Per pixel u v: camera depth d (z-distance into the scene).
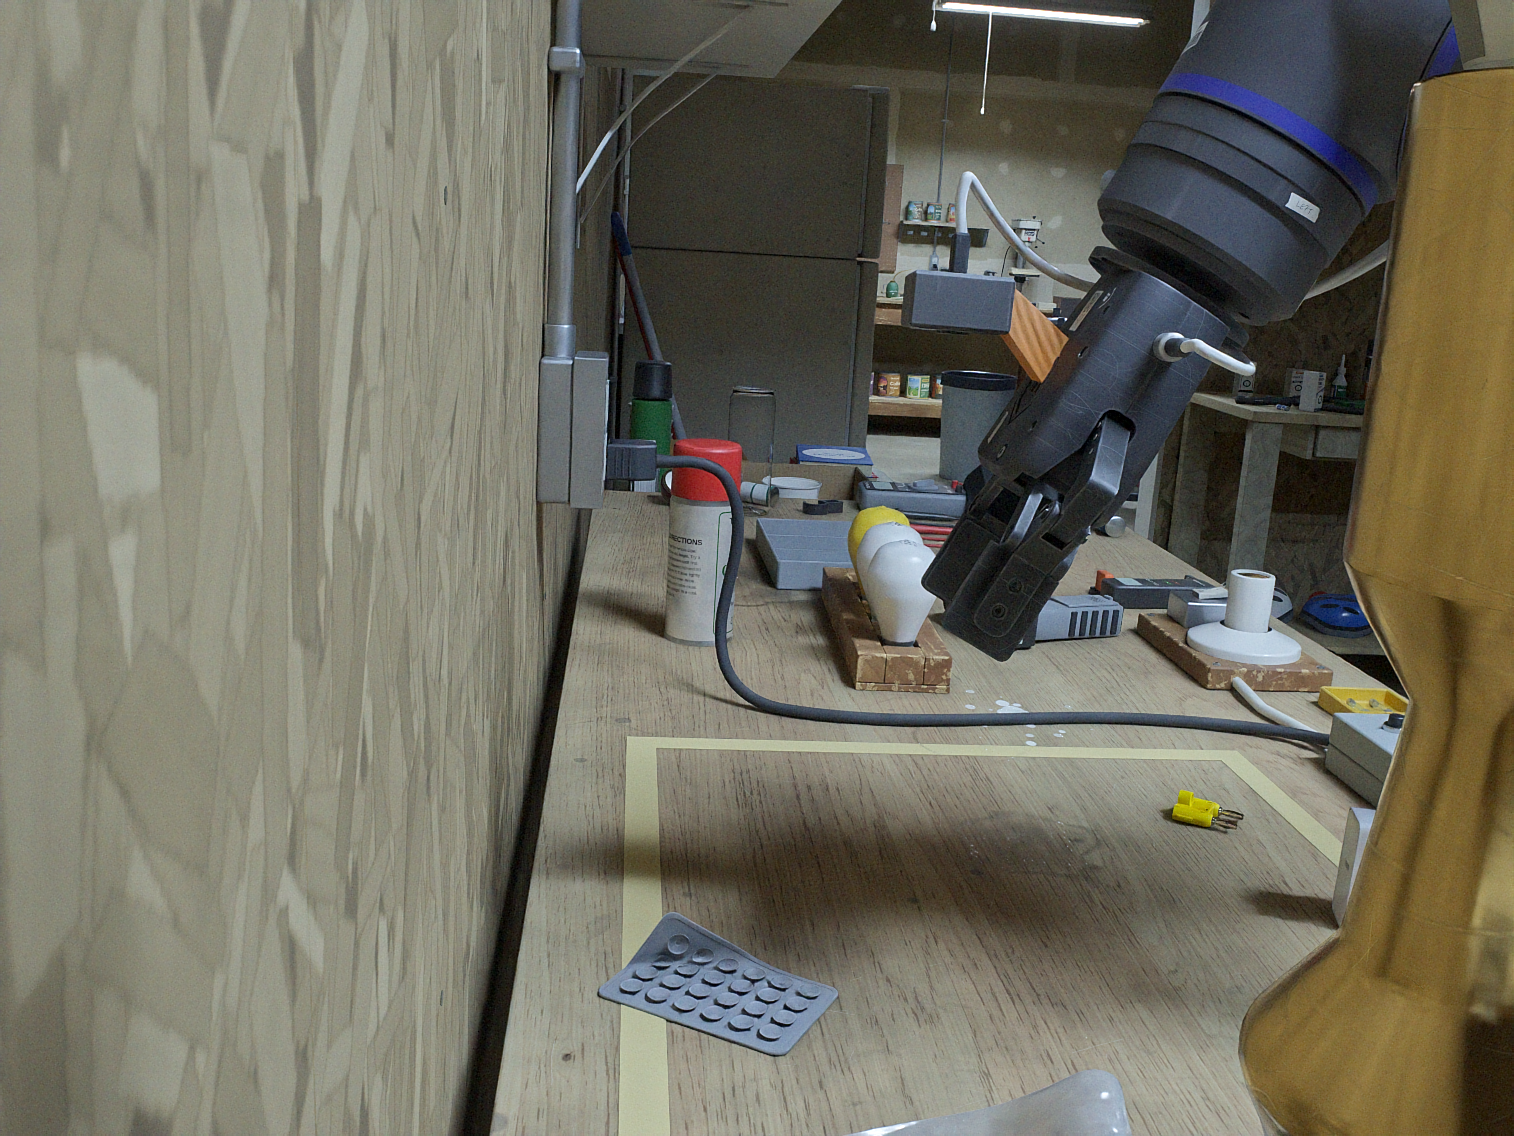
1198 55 0.545
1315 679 1.138
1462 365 0.129
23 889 0.150
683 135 3.686
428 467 0.448
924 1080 0.577
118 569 0.176
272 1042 0.264
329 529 0.302
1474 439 0.129
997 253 9.557
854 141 3.725
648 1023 0.607
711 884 0.743
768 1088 0.565
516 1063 0.572
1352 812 0.734
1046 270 0.613
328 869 0.313
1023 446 0.544
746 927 0.699
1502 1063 0.141
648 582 1.376
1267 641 1.158
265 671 0.252
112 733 0.176
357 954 0.352
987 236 9.455
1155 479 4.384
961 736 0.992
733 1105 0.553
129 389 0.177
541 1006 0.616
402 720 0.414
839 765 0.924
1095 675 1.156
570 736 0.948
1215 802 0.896
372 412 0.347
